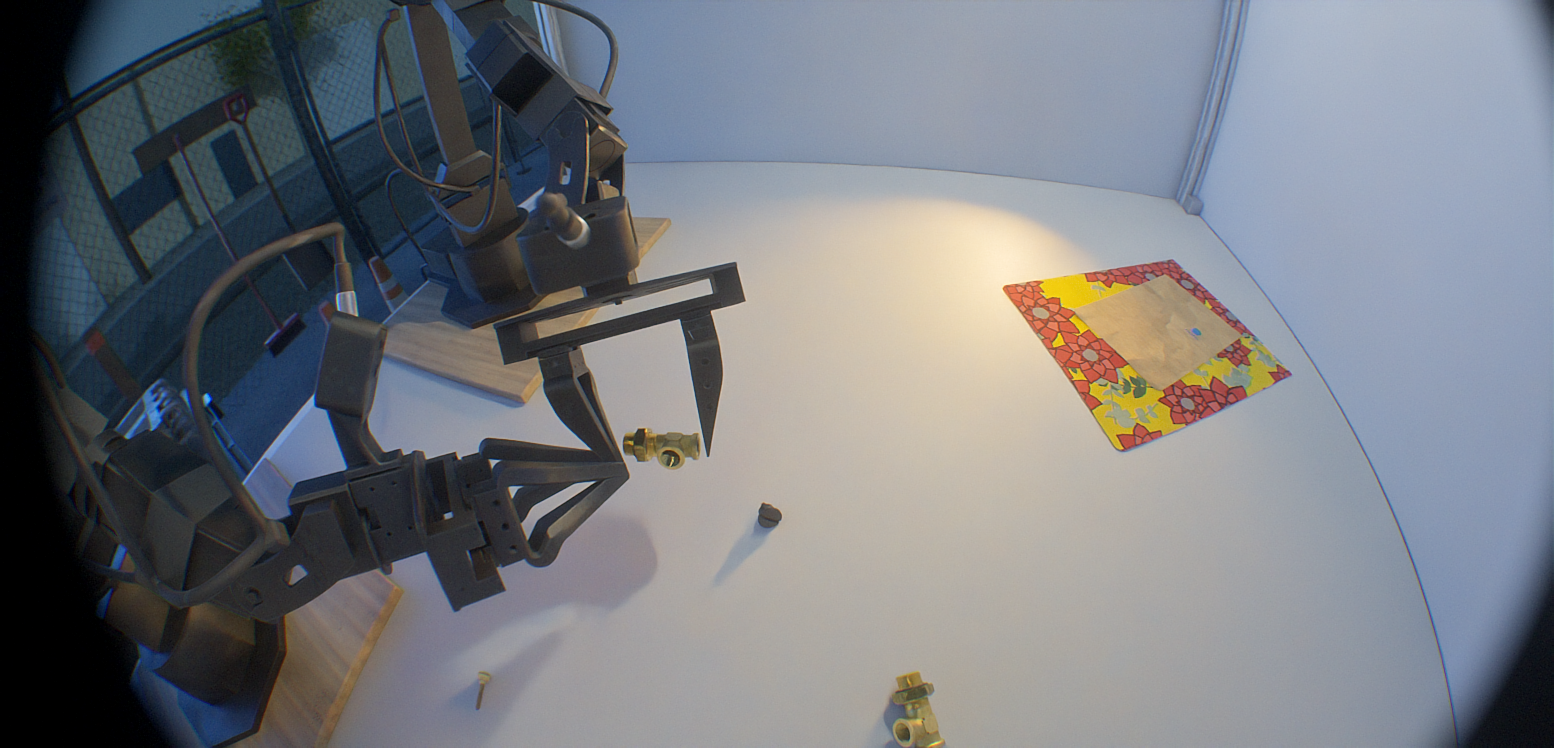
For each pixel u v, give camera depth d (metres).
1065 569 0.265
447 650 0.210
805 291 0.533
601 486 0.221
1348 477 0.253
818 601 0.266
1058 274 0.539
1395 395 0.237
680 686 0.218
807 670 0.229
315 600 0.197
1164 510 0.285
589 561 0.284
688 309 0.263
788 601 0.266
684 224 0.678
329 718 0.129
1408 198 0.226
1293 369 0.373
